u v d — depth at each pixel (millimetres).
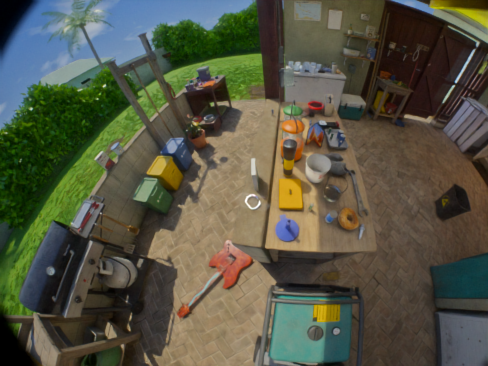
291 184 645
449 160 1739
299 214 586
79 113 3126
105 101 4058
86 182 2222
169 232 1515
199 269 1265
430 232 1166
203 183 1882
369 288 1009
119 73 969
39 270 330
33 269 311
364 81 2194
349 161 725
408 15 1070
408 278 967
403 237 1214
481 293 382
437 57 1356
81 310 452
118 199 1264
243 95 3429
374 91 2286
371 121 2453
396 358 571
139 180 1563
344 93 2505
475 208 1149
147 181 1463
